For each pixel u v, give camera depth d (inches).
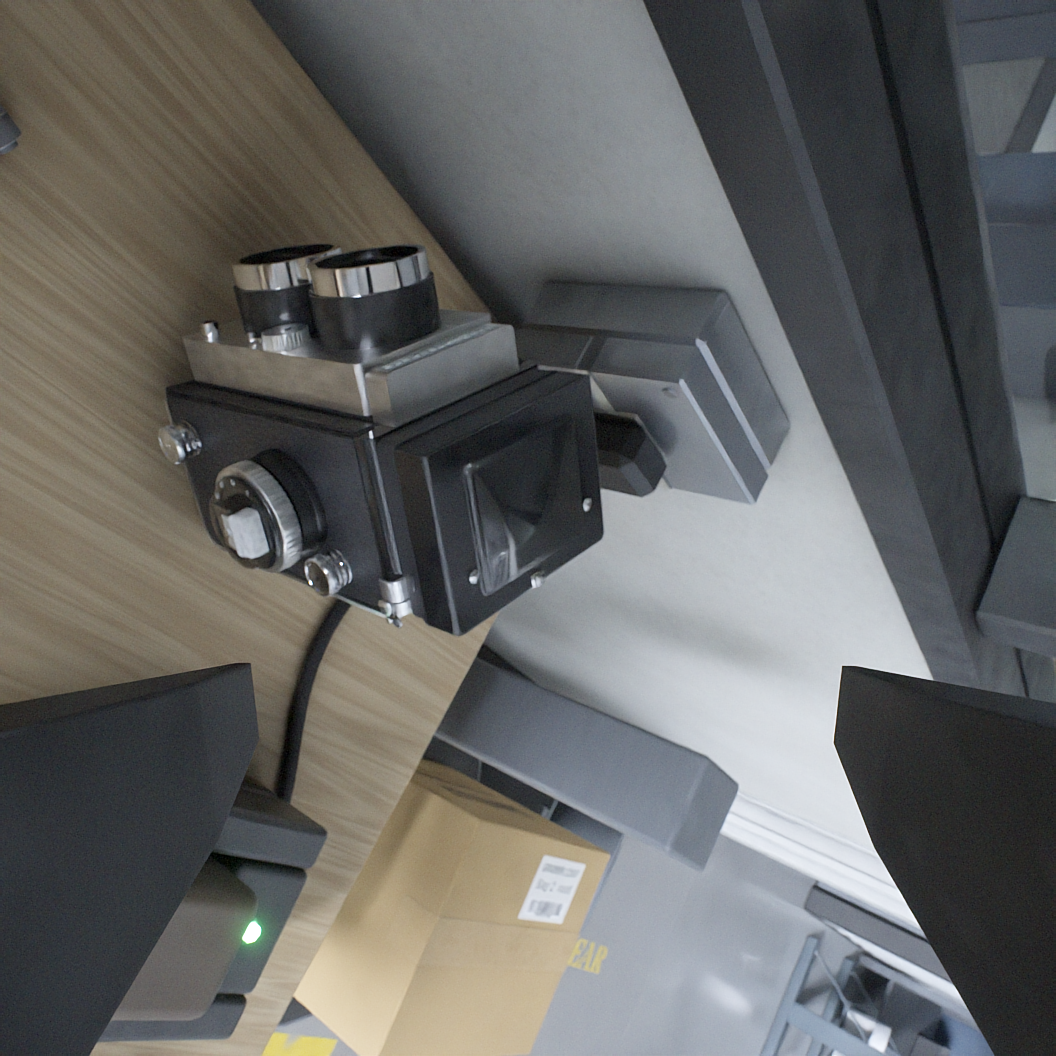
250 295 11.95
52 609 12.86
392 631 17.95
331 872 18.12
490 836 38.27
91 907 2.94
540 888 42.03
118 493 13.21
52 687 13.10
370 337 10.95
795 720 40.90
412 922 37.30
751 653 34.48
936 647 23.58
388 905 38.26
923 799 3.27
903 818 3.41
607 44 11.77
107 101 11.97
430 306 11.26
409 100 14.75
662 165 13.28
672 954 117.76
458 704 25.14
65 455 12.54
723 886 125.60
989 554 22.48
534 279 17.84
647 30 11.28
